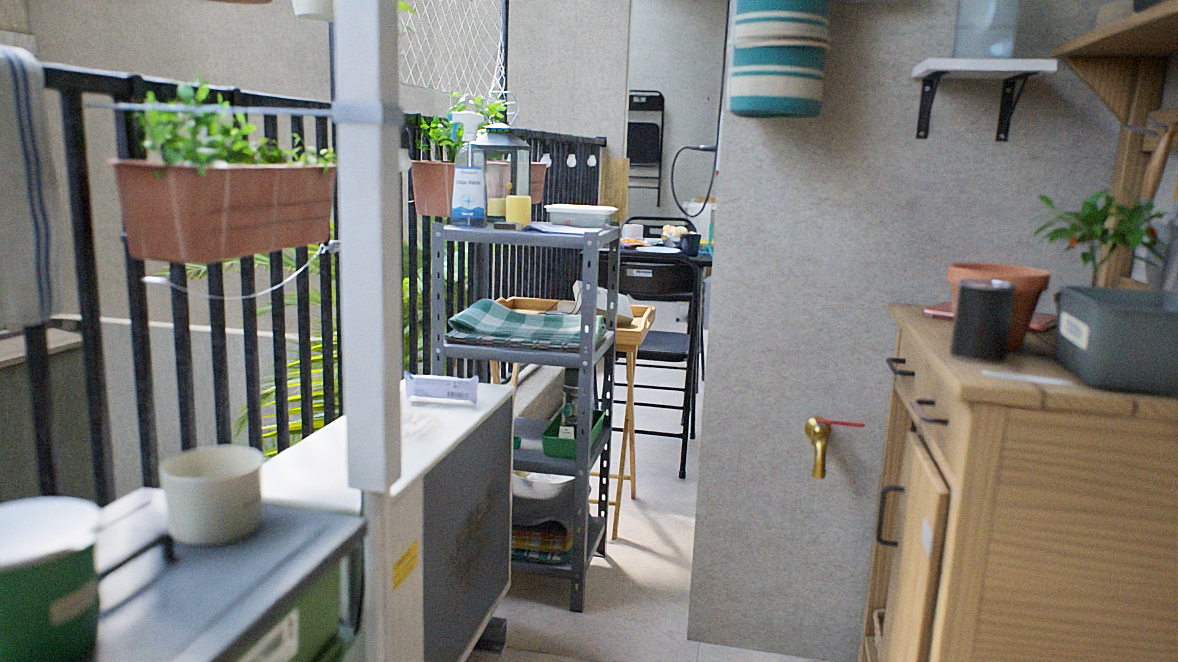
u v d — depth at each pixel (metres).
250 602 0.873
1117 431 1.050
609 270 2.216
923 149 1.651
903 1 1.606
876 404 1.767
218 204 1.205
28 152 1.039
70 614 0.746
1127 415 1.044
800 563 1.871
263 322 5.596
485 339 2.011
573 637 1.958
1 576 0.700
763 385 1.809
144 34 5.364
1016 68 1.442
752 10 1.490
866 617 1.788
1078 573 1.094
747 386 1.817
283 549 0.990
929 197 1.666
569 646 1.922
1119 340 1.051
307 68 5.181
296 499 1.250
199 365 5.663
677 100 6.560
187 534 0.987
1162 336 1.038
